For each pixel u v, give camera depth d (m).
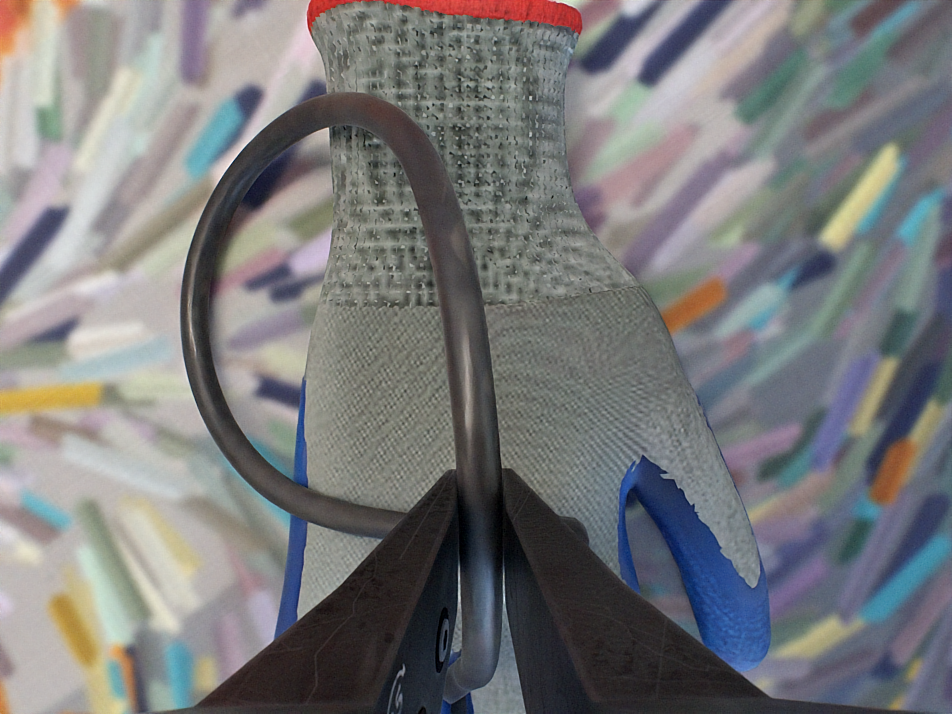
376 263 0.179
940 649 0.214
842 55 0.204
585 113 0.202
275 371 0.203
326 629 0.080
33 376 0.200
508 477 0.119
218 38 0.197
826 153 0.205
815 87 0.204
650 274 0.205
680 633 0.078
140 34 0.196
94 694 0.206
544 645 0.088
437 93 0.176
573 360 0.180
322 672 0.073
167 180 0.199
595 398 0.181
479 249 0.179
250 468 0.183
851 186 0.206
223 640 0.206
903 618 0.213
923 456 0.211
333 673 0.073
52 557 0.203
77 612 0.204
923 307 0.208
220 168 0.199
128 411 0.202
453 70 0.176
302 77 0.199
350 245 0.181
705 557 0.193
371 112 0.148
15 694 0.205
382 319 0.179
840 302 0.207
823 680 0.213
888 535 0.212
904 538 0.212
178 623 0.205
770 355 0.208
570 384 0.180
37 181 0.197
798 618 0.212
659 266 0.205
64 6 0.195
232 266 0.201
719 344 0.207
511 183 0.179
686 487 0.188
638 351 0.183
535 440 0.179
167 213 0.199
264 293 0.201
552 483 0.181
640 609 0.083
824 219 0.206
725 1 0.202
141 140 0.198
